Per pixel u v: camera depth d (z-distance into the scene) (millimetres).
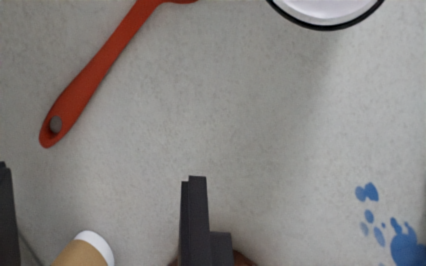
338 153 339
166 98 365
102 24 357
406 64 299
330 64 316
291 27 314
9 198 134
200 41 338
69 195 439
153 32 347
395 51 298
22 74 400
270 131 349
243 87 342
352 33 303
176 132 374
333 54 312
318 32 310
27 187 454
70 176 429
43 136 407
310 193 359
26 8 372
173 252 425
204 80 349
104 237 445
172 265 402
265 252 393
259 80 336
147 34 349
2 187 127
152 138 383
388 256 359
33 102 409
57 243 472
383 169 333
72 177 428
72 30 367
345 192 349
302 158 349
